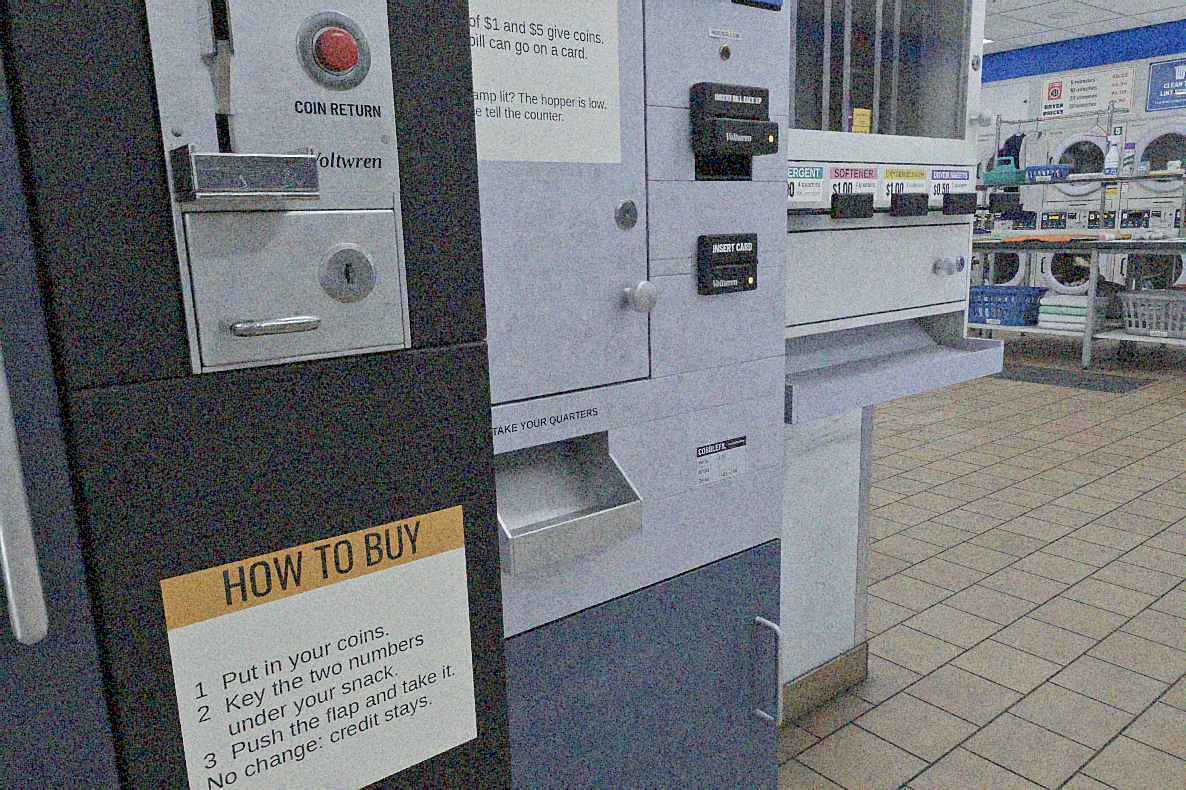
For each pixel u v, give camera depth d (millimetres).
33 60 343
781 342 1019
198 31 375
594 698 912
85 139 357
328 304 426
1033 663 2172
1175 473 3675
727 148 872
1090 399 5140
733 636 1041
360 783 480
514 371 791
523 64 751
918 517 3238
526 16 746
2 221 344
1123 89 8603
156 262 380
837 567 1992
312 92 408
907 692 2058
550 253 797
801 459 1851
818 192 1344
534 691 860
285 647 442
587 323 835
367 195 432
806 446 1855
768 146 908
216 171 350
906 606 2509
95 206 363
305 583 443
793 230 1322
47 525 369
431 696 501
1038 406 4999
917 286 1552
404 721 492
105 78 358
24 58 341
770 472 1040
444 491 487
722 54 892
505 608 823
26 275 351
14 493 321
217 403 405
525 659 847
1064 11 7640
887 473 3798
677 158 877
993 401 5166
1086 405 4988
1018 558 2829
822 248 1370
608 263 841
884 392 1403
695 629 997
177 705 413
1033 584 2630
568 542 796
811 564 1927
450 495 490
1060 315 6292
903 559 2850
